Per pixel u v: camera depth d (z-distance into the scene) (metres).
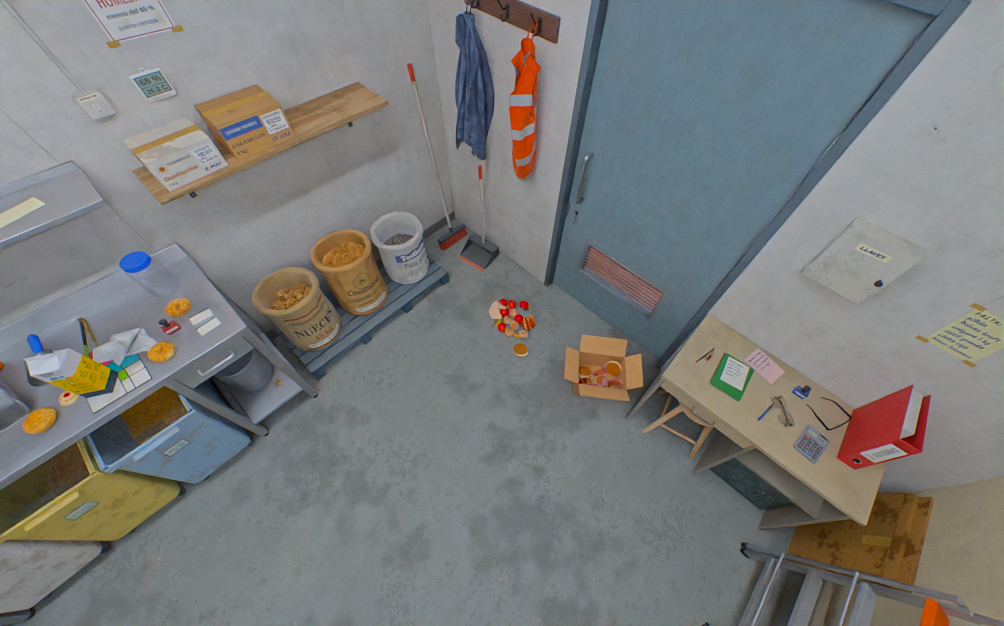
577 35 1.644
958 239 1.203
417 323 2.816
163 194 1.522
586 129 1.968
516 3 1.728
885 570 1.653
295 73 1.833
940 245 1.242
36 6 1.196
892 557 1.670
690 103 1.551
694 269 2.039
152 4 1.369
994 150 1.043
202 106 1.596
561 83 1.842
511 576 1.997
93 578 1.911
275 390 2.283
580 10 1.571
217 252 2.053
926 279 1.323
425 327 2.800
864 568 1.721
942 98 1.050
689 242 1.957
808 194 1.412
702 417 1.903
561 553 2.065
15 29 1.192
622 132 1.838
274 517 2.093
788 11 1.193
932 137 1.108
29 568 1.631
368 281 2.453
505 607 1.925
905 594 1.367
